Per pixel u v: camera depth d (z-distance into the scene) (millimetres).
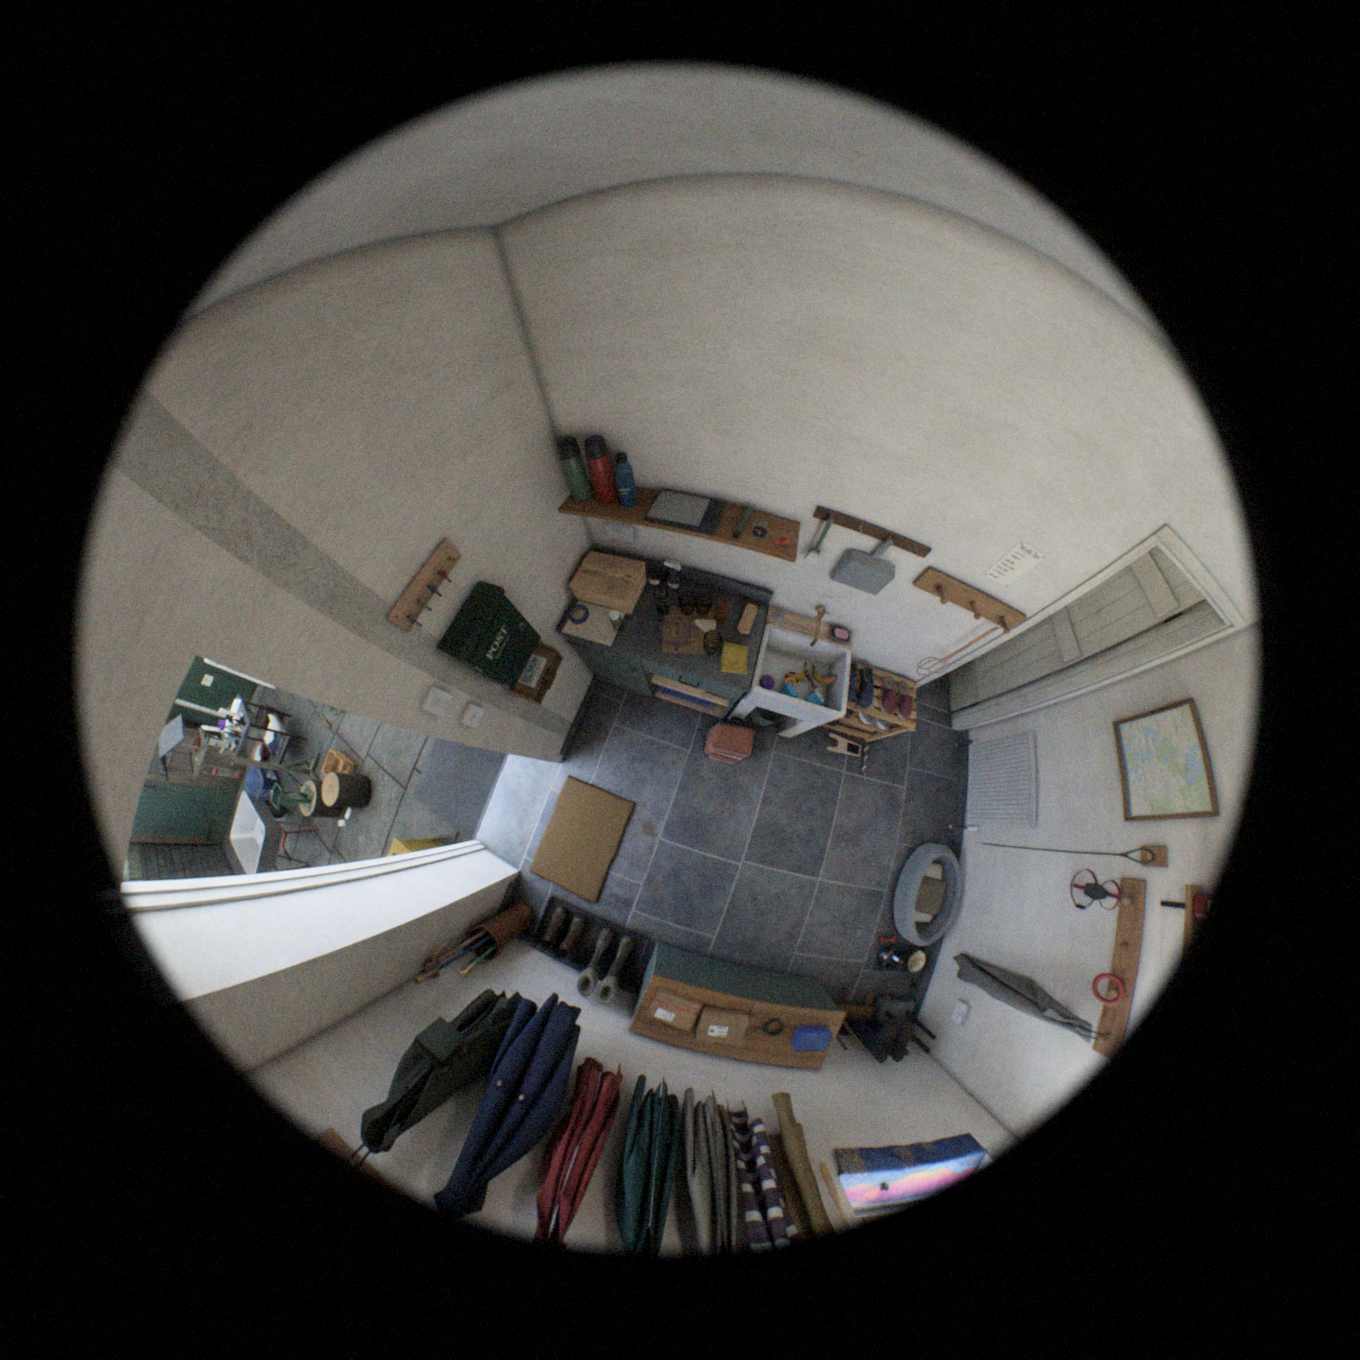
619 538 1440
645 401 786
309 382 229
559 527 1258
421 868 1151
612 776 2004
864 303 352
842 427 653
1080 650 893
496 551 945
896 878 1549
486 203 188
